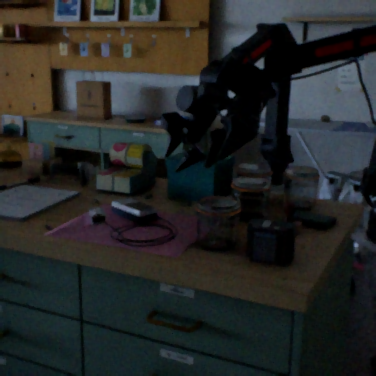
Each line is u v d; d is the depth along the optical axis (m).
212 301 1.085
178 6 3.488
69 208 1.425
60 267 1.235
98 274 1.193
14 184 1.613
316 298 1.097
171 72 3.615
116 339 1.214
